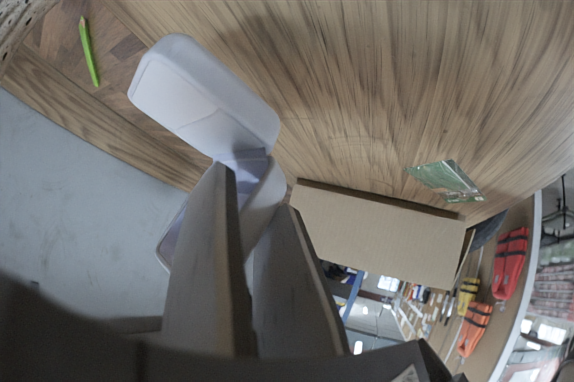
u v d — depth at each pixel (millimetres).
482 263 1590
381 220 321
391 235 311
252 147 85
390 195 328
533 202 919
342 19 91
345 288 1796
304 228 84
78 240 316
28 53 120
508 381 2291
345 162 271
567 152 68
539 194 887
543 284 1638
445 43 77
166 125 93
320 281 63
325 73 138
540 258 2073
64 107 240
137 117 343
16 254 164
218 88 62
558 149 74
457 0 51
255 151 87
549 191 1041
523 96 70
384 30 88
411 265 290
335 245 340
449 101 113
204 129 83
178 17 109
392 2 70
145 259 497
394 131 173
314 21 98
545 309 1330
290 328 58
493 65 69
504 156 126
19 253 171
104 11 94
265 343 60
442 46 79
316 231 355
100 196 363
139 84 64
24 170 185
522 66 55
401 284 5710
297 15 97
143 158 447
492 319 1026
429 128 148
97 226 361
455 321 1688
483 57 69
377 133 186
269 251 83
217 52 143
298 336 54
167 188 539
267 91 180
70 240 296
